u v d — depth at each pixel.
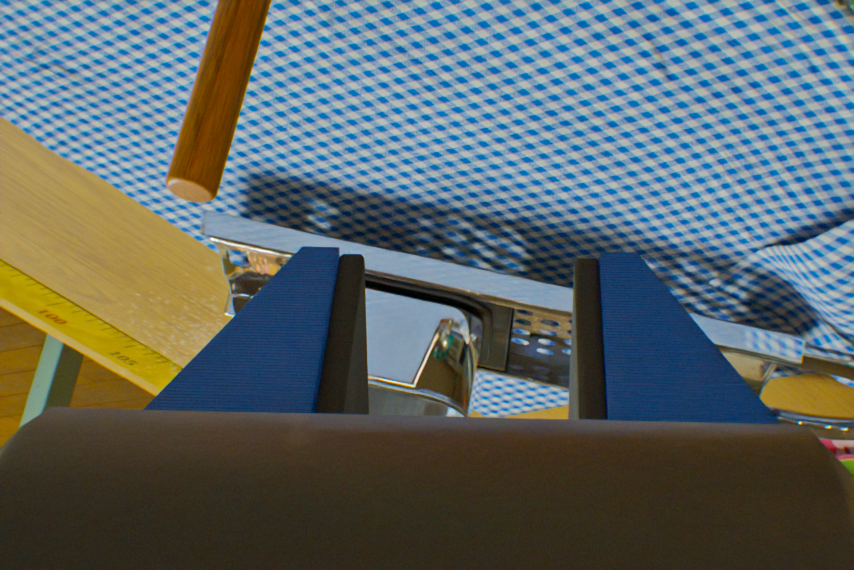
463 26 0.653
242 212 0.817
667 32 0.632
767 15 0.612
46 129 0.783
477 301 0.779
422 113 0.712
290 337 0.142
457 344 0.774
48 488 0.068
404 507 0.067
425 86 0.694
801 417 0.843
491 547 0.065
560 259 0.797
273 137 0.751
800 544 0.065
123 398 3.716
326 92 0.712
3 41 0.726
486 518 0.066
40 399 2.426
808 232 0.733
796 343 0.763
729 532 0.065
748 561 0.064
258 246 0.777
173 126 0.760
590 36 0.643
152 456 0.070
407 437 0.072
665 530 0.066
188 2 0.675
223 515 0.066
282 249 0.776
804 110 0.658
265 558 0.064
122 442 0.072
